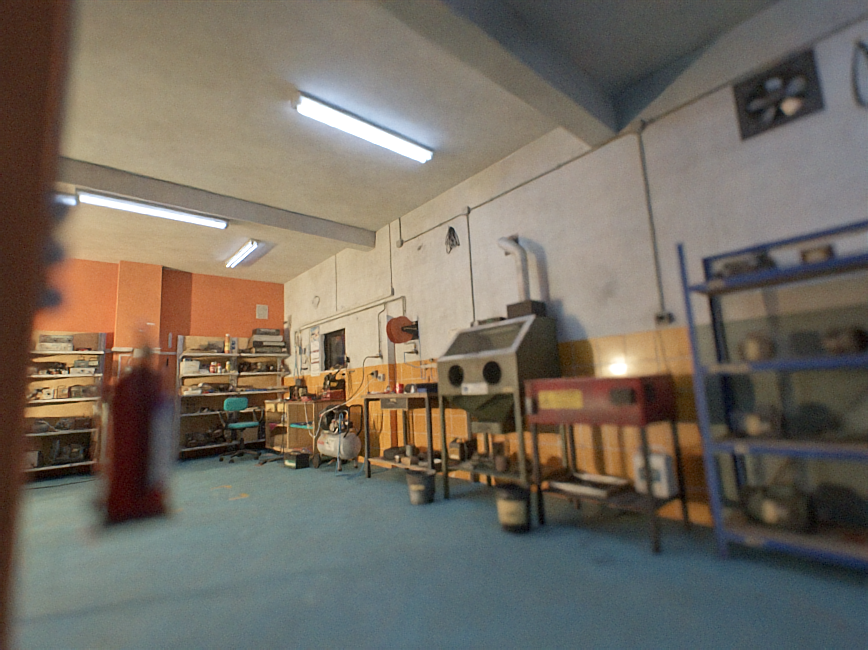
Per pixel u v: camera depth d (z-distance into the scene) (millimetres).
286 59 2605
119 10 2221
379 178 4141
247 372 6935
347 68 2705
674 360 2680
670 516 2646
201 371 6479
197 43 2453
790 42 2329
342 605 1782
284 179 4063
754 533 1968
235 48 2503
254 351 7028
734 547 2154
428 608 1721
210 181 4026
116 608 1860
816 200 2208
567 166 3370
